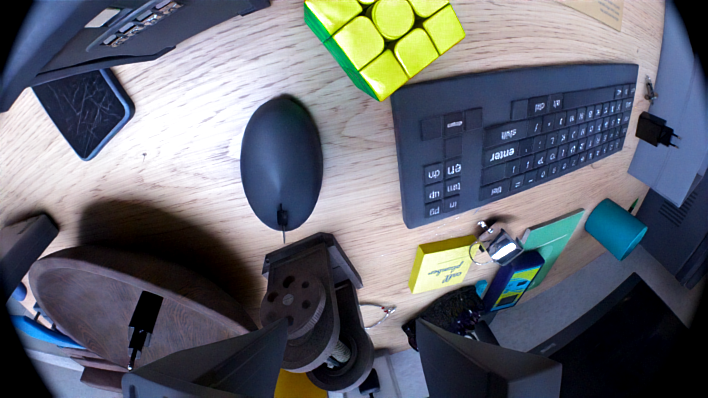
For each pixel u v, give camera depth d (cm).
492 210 25.1
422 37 9.4
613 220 28.6
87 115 10.9
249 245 20.5
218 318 14.4
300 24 12.6
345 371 17.1
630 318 20.7
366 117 16.6
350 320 21.2
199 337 23.7
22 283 16.1
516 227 28.2
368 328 33.0
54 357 29.5
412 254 25.9
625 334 19.3
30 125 9.9
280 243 21.1
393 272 27.0
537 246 31.3
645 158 26.0
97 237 16.5
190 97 13.3
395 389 32.9
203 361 5.4
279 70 13.8
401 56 9.7
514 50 15.8
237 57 12.8
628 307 22.1
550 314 43.8
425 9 8.8
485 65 16.1
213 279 22.0
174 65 12.0
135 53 8.5
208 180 16.5
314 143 14.8
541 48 16.0
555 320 42.2
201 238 19.1
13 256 8.7
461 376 6.5
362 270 25.5
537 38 15.5
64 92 9.6
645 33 16.2
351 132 17.0
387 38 9.3
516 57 16.1
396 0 8.4
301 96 14.9
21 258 9.5
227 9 9.3
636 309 21.2
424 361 9.8
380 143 17.9
